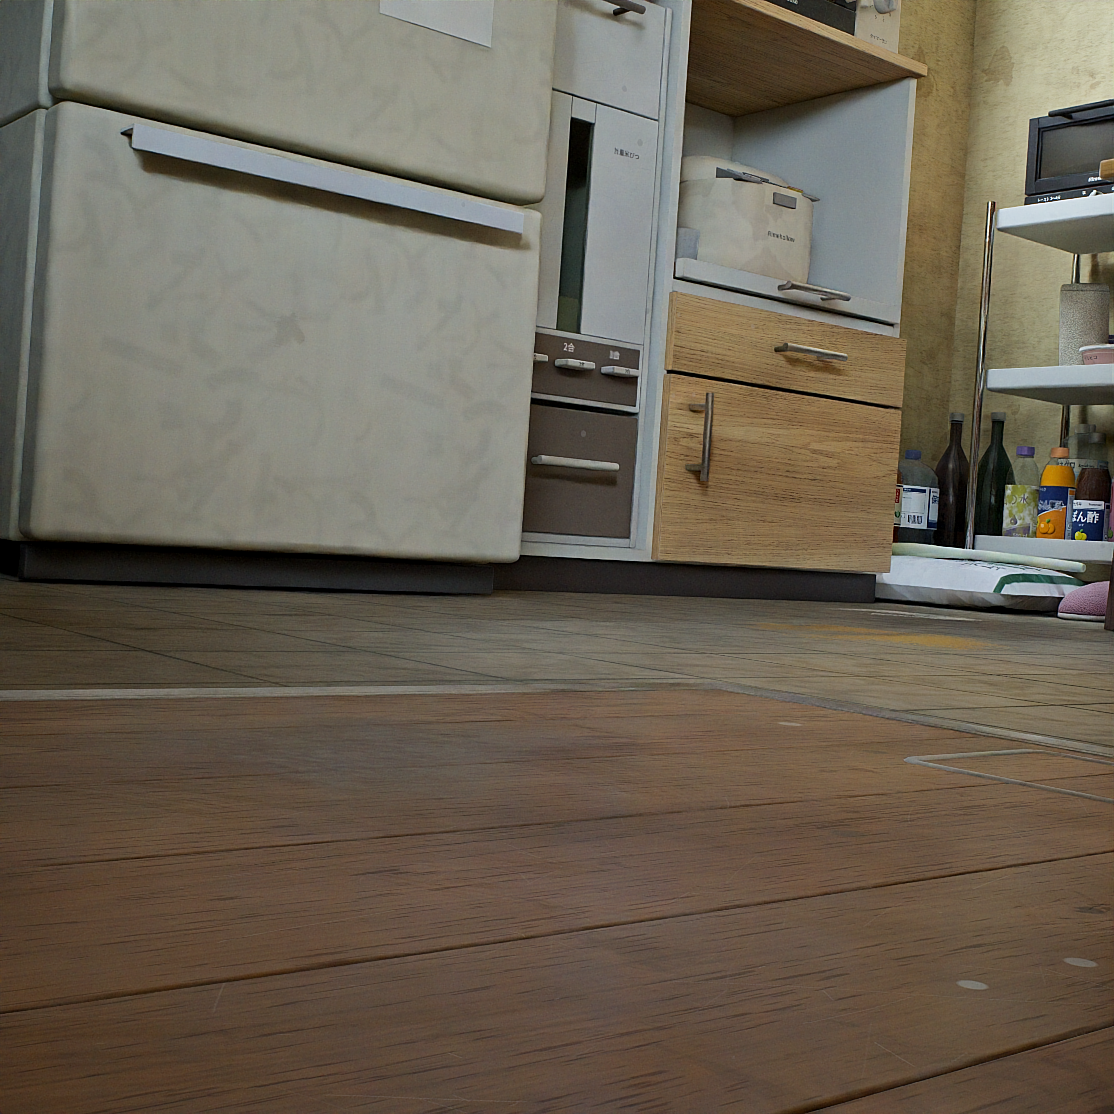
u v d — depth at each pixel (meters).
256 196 1.558
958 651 1.396
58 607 1.173
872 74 2.564
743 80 2.649
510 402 1.775
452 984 0.276
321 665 0.860
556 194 2.108
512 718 0.670
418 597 1.720
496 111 1.741
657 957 0.303
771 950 0.314
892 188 2.578
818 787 0.534
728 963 0.302
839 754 0.624
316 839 0.392
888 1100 0.231
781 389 2.480
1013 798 0.538
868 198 2.618
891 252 2.574
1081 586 2.601
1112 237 2.903
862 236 2.625
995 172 3.316
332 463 1.631
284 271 1.582
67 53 1.430
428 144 1.685
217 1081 0.221
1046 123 2.863
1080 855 0.441
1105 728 0.806
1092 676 1.189
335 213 1.617
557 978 0.284
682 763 0.570
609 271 2.176
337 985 0.270
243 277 1.554
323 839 0.392
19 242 1.498
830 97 2.697
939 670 1.143
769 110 2.813
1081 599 2.417
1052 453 2.855
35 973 0.265
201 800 0.433
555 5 1.787
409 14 1.658
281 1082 0.222
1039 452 3.198
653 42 2.205
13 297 1.504
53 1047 0.230
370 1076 0.227
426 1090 0.223
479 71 1.723
